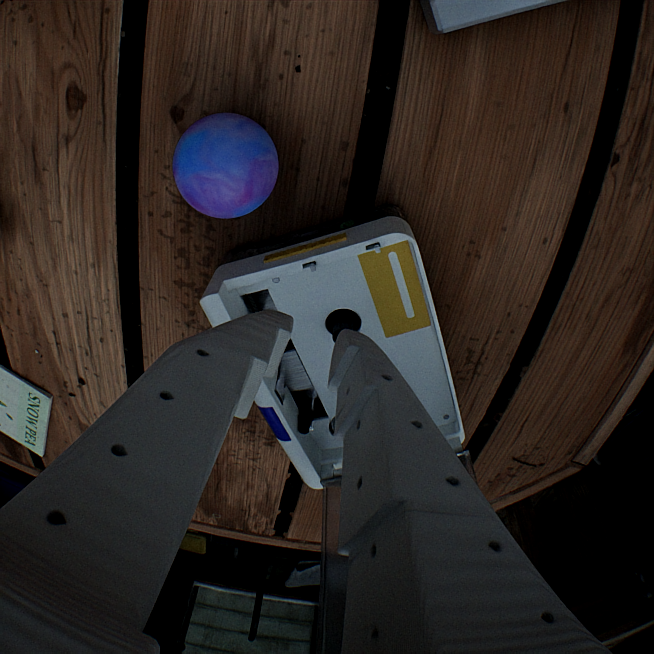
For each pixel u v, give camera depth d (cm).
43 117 16.7
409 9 14.0
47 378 21.5
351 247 13.6
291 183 16.2
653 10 12.5
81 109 16.4
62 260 18.7
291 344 16.8
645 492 82.1
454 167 15.3
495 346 17.3
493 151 14.9
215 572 152.3
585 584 88.5
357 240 13.7
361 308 14.9
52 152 17.1
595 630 43.0
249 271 14.5
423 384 15.7
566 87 13.9
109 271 18.5
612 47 13.2
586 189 14.9
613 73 13.5
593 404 17.8
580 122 14.2
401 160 15.4
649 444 81.4
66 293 19.2
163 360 5.1
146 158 16.6
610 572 54.0
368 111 15.2
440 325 17.2
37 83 16.3
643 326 16.2
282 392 15.7
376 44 14.5
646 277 15.5
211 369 5.2
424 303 14.6
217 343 5.7
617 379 17.2
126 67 15.7
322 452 17.3
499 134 14.7
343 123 15.3
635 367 17.1
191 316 18.5
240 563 157.4
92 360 20.4
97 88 16.1
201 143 12.8
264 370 5.7
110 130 16.5
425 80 14.5
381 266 14.3
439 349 15.1
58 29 15.5
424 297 14.5
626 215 14.9
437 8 12.3
